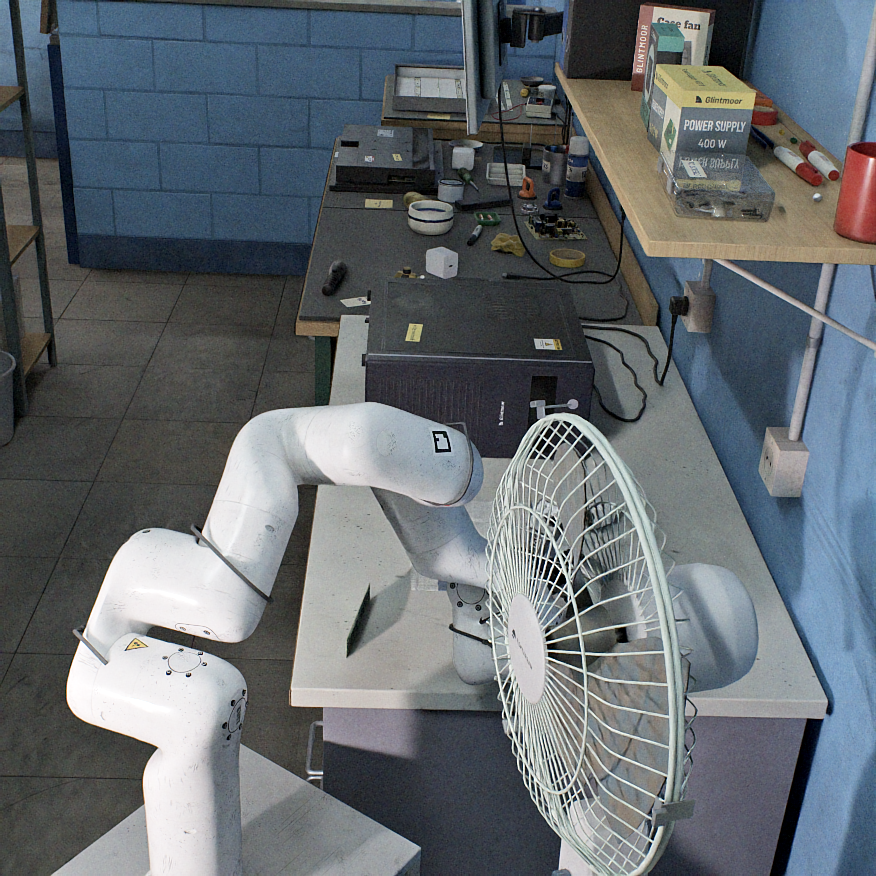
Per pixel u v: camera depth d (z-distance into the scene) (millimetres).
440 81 4594
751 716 1591
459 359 2044
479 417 2075
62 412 3970
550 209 3465
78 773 2546
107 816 2446
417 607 1721
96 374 4233
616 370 2466
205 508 3493
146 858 1361
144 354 4399
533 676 1054
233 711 1165
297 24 4707
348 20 4704
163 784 1186
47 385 4139
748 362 2034
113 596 1202
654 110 1648
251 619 1202
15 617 3002
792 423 1739
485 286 2359
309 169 4969
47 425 3887
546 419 1102
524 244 2879
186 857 1226
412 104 4156
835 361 1633
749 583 1814
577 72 2019
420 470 1265
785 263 1857
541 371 2038
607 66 2017
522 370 2037
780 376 1864
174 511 3470
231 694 1162
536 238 3229
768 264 1942
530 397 2059
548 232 3258
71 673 1183
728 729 1613
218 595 1183
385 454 1232
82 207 5021
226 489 1226
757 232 1342
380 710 1586
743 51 2080
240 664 2885
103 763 2575
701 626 1061
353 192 3524
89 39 4716
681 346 2513
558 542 1886
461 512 1390
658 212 1389
